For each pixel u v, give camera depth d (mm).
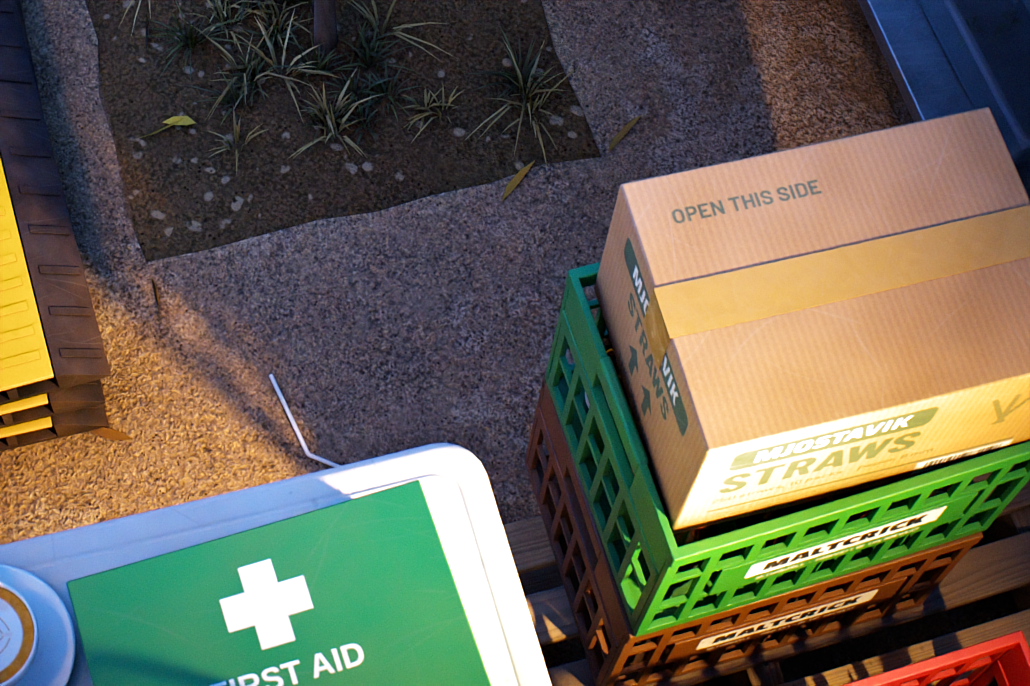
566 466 2140
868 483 1818
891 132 1790
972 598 2272
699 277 1716
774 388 1658
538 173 2750
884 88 2810
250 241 2703
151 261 2689
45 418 2521
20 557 1719
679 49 2854
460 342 2615
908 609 2264
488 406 2565
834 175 1767
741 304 1701
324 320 2637
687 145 2768
